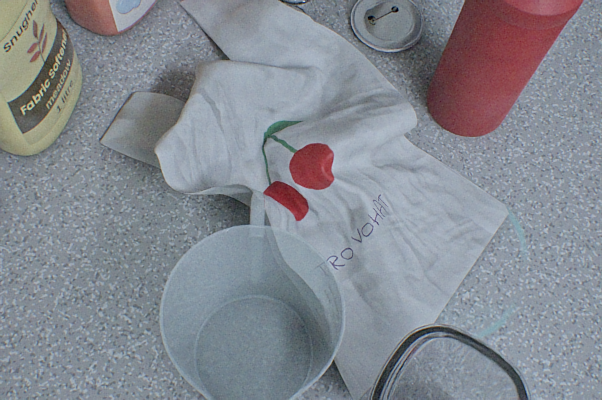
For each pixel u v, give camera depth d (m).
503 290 0.595
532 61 0.546
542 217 0.625
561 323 0.586
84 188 0.613
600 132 0.666
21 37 0.510
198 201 0.613
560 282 0.601
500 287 0.596
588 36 0.713
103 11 0.640
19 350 0.552
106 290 0.576
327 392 0.552
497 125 0.650
